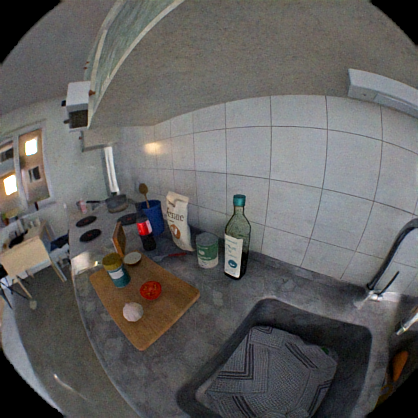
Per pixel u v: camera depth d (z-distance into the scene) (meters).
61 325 0.578
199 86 0.267
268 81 0.226
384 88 0.063
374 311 0.191
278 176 0.381
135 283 0.385
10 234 0.581
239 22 0.070
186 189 0.646
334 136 0.251
